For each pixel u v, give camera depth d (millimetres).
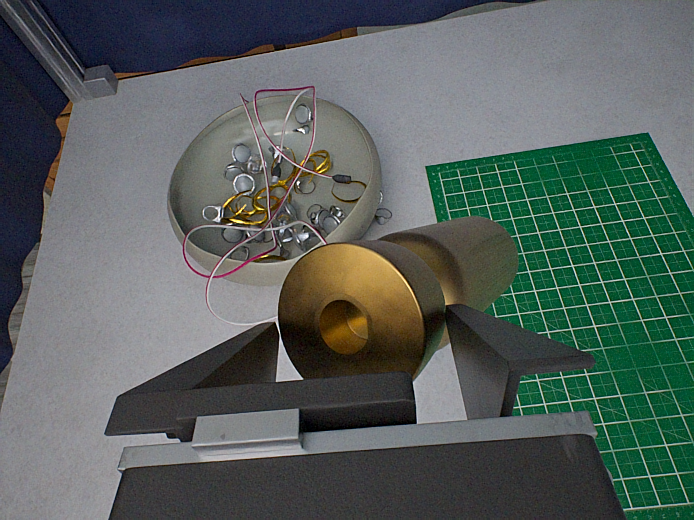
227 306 606
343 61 795
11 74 721
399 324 184
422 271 200
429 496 91
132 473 101
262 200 671
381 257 185
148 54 815
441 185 648
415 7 790
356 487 93
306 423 107
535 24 777
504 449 95
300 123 681
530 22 781
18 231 665
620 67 710
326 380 106
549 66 729
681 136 638
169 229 676
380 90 752
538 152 653
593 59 724
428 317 184
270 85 790
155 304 621
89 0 731
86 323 621
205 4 756
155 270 647
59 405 573
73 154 774
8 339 620
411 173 668
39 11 715
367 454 98
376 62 783
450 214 625
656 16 750
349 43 814
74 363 597
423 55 777
